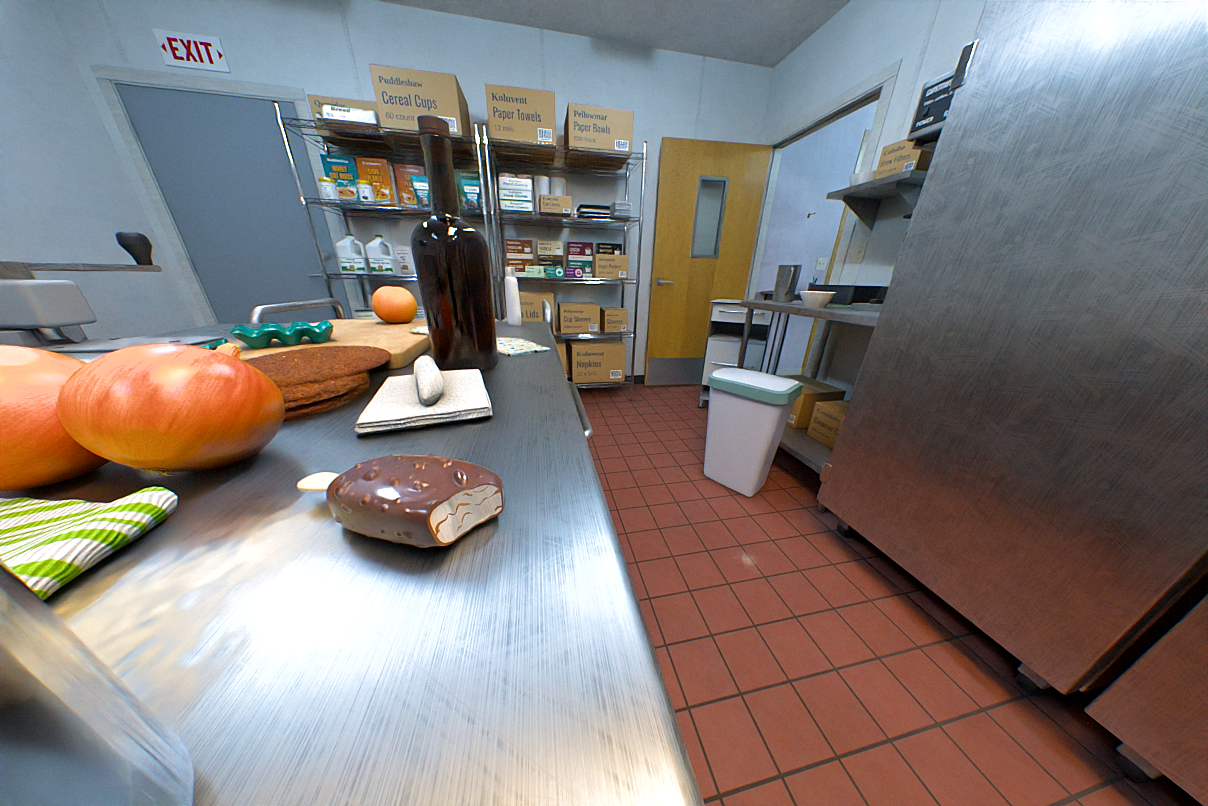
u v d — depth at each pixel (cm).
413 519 13.2
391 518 13.4
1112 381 62.9
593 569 13.5
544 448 22.9
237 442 18.4
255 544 14.4
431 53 208.8
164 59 186.9
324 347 40.7
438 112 189.4
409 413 25.0
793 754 73.6
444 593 12.4
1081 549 67.8
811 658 92.5
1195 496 55.5
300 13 191.3
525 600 12.1
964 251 83.3
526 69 221.1
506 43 214.1
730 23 207.1
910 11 160.3
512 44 214.9
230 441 18.0
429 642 10.7
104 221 189.7
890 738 76.6
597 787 7.7
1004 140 75.2
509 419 27.4
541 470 20.3
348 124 179.9
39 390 16.1
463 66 214.1
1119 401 62.3
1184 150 54.7
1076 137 65.4
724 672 88.8
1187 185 54.7
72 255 175.6
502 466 20.6
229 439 18.0
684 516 146.7
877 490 108.9
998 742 76.3
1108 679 72.8
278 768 7.9
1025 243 73.0
